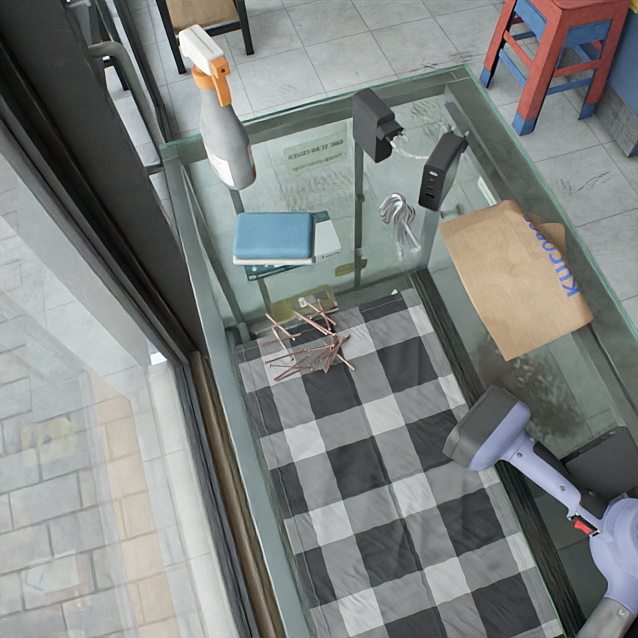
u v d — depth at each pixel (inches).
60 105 30.28
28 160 29.63
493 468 22.86
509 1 70.17
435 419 23.89
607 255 69.74
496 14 91.31
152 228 42.51
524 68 85.12
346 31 90.53
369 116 27.52
